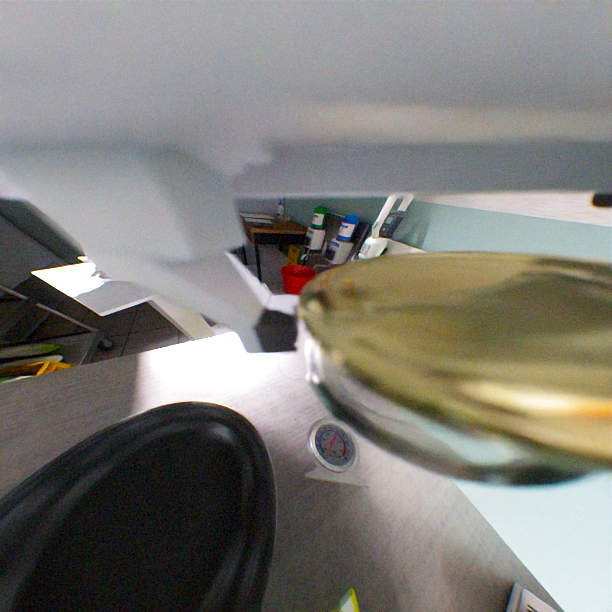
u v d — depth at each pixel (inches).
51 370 25.67
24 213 41.59
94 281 15.99
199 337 31.09
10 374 25.98
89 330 34.90
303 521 5.31
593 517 8.12
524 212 15.01
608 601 5.99
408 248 24.21
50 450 5.78
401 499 6.02
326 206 38.24
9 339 34.23
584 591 6.38
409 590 4.61
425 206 21.45
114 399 7.26
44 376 7.60
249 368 9.37
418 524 5.60
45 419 6.41
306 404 8.23
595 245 12.68
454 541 5.41
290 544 4.93
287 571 4.58
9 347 28.15
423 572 4.87
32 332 38.66
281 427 7.29
